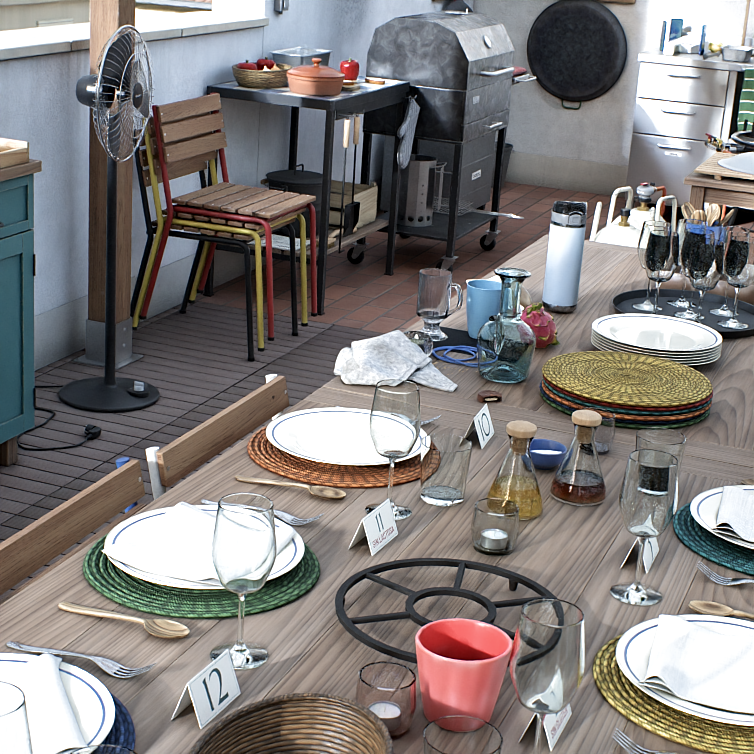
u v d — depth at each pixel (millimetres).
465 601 2009
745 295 3636
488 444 2591
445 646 1748
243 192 5574
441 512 2293
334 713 1588
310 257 5669
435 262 7080
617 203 8789
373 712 1561
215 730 1511
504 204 8533
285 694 1584
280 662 1819
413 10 8068
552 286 3430
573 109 8960
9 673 1699
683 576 2131
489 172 8262
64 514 2136
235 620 1914
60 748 1546
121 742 1614
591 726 1725
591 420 2329
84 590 1966
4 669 1709
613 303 3484
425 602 1998
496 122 6935
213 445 2519
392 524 2193
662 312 3501
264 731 1575
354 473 2400
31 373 4274
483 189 8210
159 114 5268
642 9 8662
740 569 2153
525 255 3988
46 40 4951
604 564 2152
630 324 3237
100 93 4621
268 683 1769
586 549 2197
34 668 1694
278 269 6751
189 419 4813
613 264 3956
